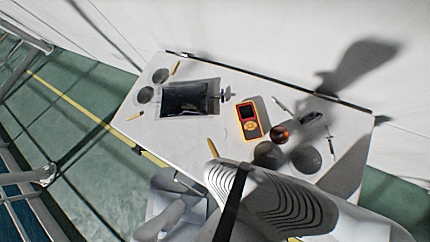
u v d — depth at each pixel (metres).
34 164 1.349
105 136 1.243
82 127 1.349
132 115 0.489
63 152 1.305
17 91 1.923
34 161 1.363
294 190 0.062
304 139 0.356
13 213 0.933
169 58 0.550
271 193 0.066
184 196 0.649
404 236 0.147
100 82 1.502
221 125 0.417
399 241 0.139
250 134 0.362
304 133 0.361
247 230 0.066
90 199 1.078
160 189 0.693
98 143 1.237
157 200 0.669
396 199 0.682
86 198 1.089
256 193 0.070
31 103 1.720
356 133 0.332
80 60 1.753
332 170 0.320
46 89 1.735
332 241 0.278
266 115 0.398
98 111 1.365
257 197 0.069
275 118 0.390
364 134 0.327
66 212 1.088
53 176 1.223
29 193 1.129
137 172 1.064
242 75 0.455
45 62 1.987
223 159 0.095
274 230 0.063
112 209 1.012
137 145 0.485
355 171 0.308
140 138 0.463
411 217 0.645
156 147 0.440
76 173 1.189
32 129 1.539
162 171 0.720
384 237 0.151
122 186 1.054
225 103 0.436
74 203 1.099
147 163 1.069
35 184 1.261
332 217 0.052
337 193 0.303
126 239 0.921
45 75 1.860
